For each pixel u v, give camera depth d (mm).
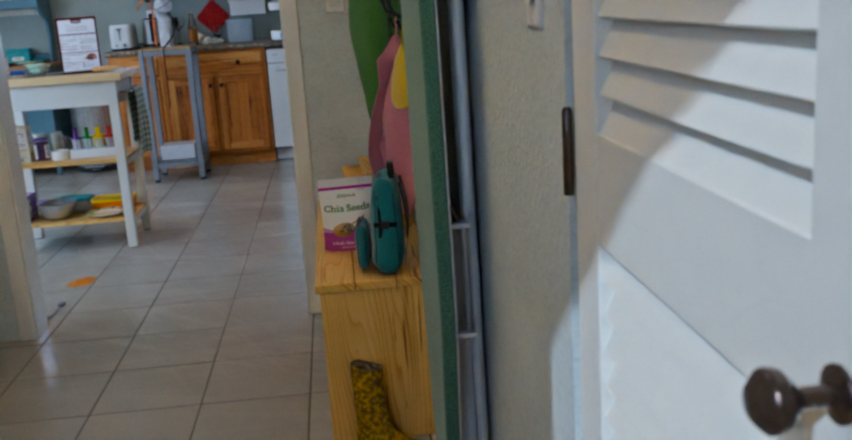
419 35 1447
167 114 6726
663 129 709
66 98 4465
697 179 624
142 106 4719
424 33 1427
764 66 525
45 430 2654
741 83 544
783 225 501
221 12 7173
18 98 4441
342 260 2568
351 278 2397
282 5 3235
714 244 596
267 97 6774
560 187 991
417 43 1493
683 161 655
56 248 4734
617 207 800
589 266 906
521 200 1214
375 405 2349
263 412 2680
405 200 2464
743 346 564
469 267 1594
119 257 4481
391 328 2405
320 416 2631
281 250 4420
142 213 4869
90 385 2956
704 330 625
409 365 2433
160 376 2992
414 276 2380
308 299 3496
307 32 3278
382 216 2359
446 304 1528
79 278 4167
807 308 481
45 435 2623
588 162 878
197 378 2957
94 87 4467
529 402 1279
